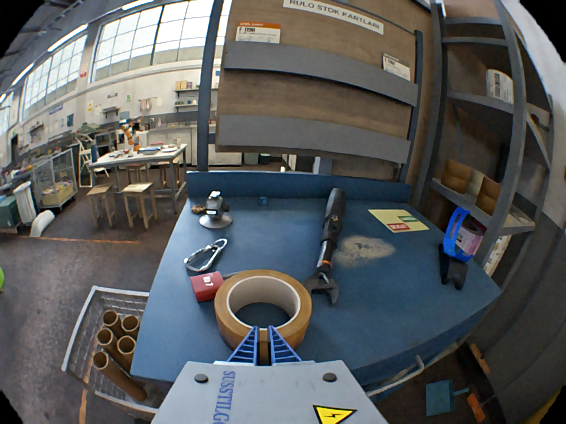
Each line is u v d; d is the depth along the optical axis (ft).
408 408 2.518
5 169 7.842
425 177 2.120
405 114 1.804
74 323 3.054
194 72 12.279
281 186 1.982
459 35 1.154
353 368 0.677
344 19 1.252
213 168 14.251
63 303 3.346
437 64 1.490
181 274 1.038
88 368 2.314
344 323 0.875
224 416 0.171
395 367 0.948
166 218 7.937
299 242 1.412
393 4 1.246
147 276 5.146
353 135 1.743
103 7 5.372
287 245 1.371
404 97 1.604
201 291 0.881
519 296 2.029
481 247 1.360
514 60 0.443
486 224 1.393
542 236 1.590
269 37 1.283
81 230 6.319
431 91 1.886
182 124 14.047
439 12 1.054
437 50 1.388
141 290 4.674
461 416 1.810
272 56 1.319
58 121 10.040
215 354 0.690
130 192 6.324
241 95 1.539
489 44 0.652
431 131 1.911
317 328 0.849
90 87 9.987
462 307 0.912
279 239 1.421
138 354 0.599
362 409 0.176
